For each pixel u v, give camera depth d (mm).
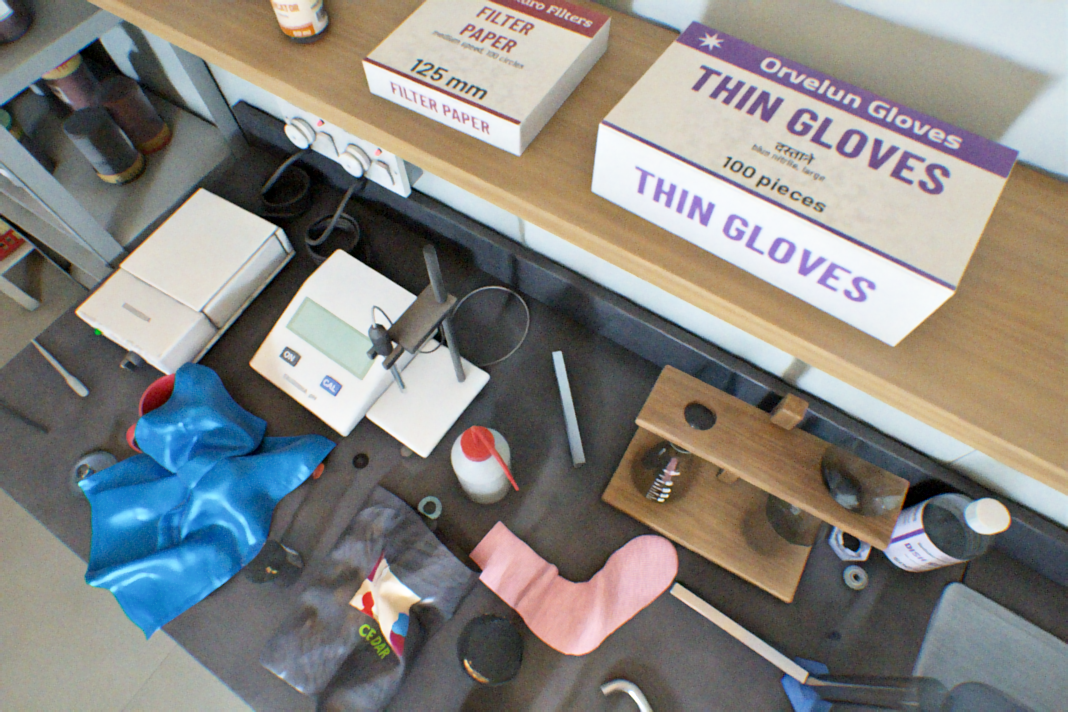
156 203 1108
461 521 811
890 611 751
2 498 1724
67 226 970
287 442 861
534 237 875
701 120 373
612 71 481
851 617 749
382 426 853
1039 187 421
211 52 509
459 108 436
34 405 899
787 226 347
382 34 507
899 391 356
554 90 441
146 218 1093
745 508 797
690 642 740
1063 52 372
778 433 620
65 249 1492
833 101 378
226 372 917
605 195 421
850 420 768
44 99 1239
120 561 795
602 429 865
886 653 730
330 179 1046
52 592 1608
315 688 723
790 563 765
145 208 1103
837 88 383
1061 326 372
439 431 845
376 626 747
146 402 800
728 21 475
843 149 360
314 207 1057
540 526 806
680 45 404
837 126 368
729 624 726
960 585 759
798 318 378
